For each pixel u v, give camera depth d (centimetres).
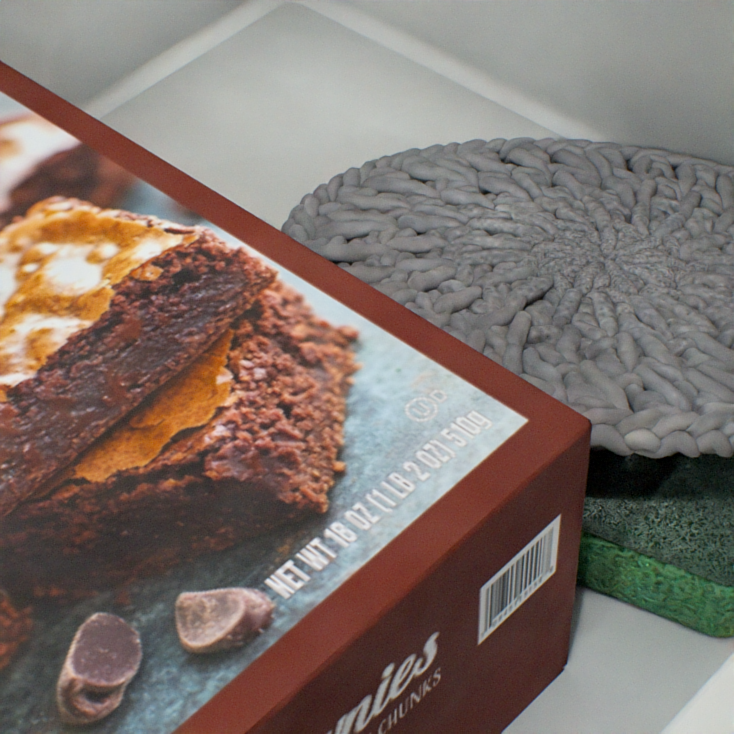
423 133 64.6
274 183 62.9
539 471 39.9
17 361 42.9
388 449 40.5
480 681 43.6
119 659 36.6
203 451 40.6
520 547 41.2
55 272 45.1
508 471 39.9
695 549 46.6
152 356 42.8
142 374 42.4
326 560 38.2
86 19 63.8
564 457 40.6
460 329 48.3
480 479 39.7
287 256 45.3
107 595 37.8
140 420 41.3
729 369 47.2
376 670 38.4
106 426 41.2
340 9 70.0
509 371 42.1
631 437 44.4
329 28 69.5
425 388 41.8
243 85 67.0
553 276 51.6
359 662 37.5
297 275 44.7
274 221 61.4
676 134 61.2
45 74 63.6
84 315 43.9
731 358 47.7
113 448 40.7
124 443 40.8
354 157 63.8
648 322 49.4
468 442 40.5
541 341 48.6
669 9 58.3
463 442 40.6
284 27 69.7
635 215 55.5
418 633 39.2
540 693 47.3
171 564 38.3
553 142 60.7
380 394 41.7
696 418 44.8
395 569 38.0
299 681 36.1
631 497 47.9
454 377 42.0
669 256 53.1
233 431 41.0
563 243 53.3
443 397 41.6
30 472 40.3
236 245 45.6
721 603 47.2
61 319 43.9
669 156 60.1
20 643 36.9
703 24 57.6
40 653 36.7
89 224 46.4
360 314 43.7
